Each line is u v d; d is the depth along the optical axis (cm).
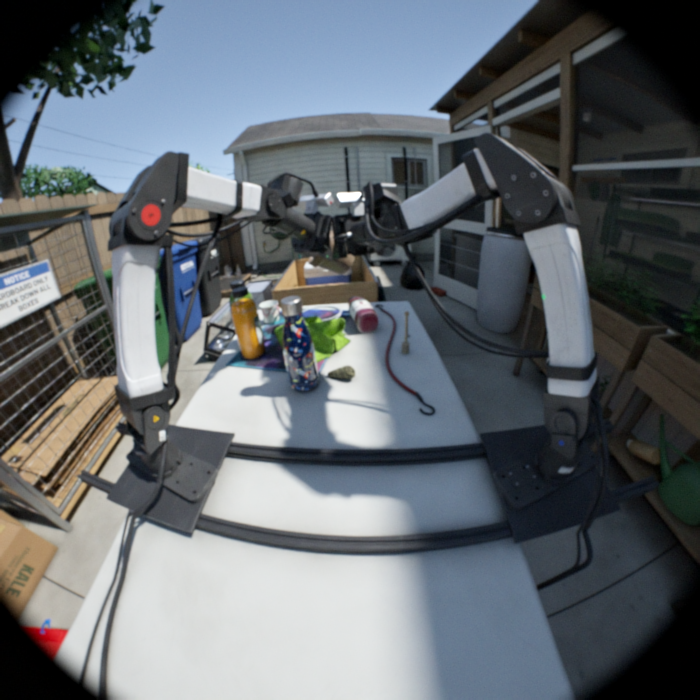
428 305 294.4
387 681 13.2
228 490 35.3
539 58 86.3
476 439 41.5
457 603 19.6
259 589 22.4
